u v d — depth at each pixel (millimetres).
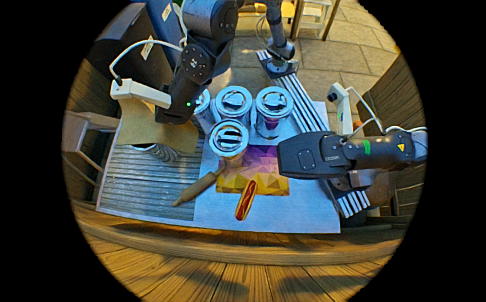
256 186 574
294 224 554
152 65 1333
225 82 1817
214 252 428
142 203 595
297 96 702
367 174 432
